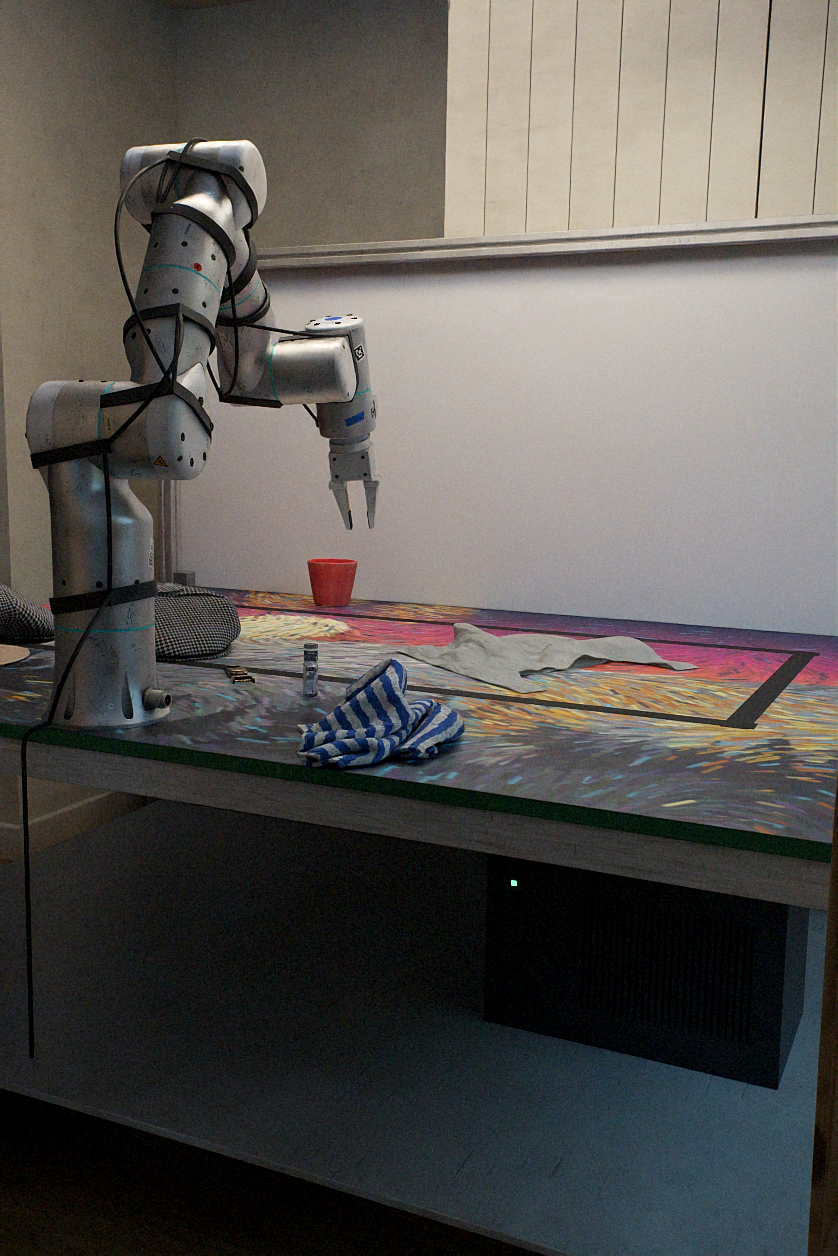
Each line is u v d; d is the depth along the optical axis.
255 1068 1.743
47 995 1.960
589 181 2.529
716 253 2.346
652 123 2.461
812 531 2.339
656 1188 1.483
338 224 3.443
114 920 2.263
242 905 2.342
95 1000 1.945
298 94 3.443
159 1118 1.615
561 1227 1.407
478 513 2.623
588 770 1.356
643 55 2.452
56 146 3.177
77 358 3.306
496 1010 1.881
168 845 2.678
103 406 1.462
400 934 2.217
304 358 1.936
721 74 2.394
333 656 2.038
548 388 2.521
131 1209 1.810
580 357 2.484
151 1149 1.958
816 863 1.142
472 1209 1.436
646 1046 1.785
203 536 2.932
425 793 1.296
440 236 3.318
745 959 1.704
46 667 1.902
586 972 1.809
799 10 2.322
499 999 1.877
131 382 1.488
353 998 1.962
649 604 2.491
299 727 1.520
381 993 1.981
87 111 3.272
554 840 1.251
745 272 2.328
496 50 2.577
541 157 2.565
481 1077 1.728
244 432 2.844
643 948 1.766
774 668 1.997
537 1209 1.438
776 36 2.344
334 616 2.497
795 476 2.339
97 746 1.477
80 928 2.225
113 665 1.514
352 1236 1.755
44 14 3.108
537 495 2.562
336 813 1.358
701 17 2.397
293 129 3.464
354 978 2.035
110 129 3.358
